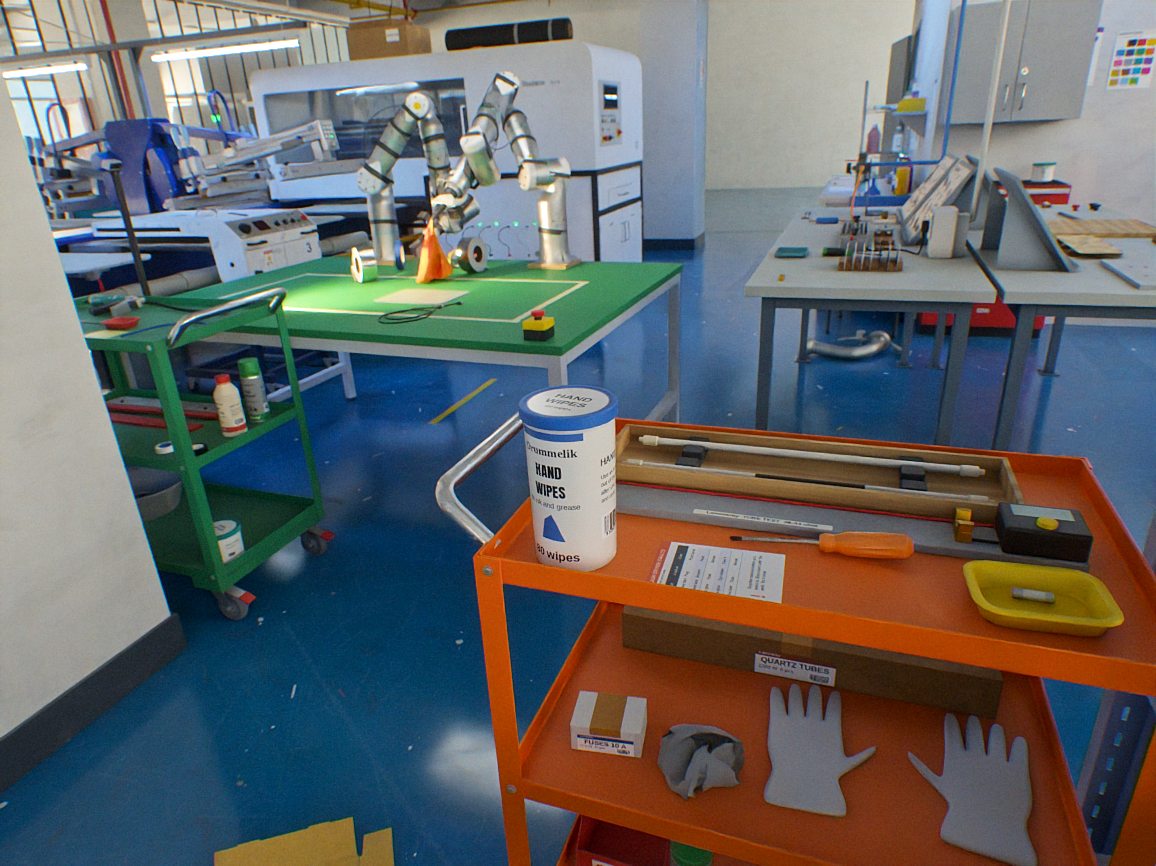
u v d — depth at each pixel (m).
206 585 2.191
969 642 0.686
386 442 3.527
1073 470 1.017
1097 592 0.742
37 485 1.718
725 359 4.473
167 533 2.445
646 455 1.143
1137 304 1.957
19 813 1.641
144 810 1.631
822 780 0.979
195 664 2.083
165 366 1.924
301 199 6.385
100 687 1.903
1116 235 2.742
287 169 4.341
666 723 1.095
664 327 5.242
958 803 0.936
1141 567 0.781
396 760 1.726
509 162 5.246
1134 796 0.683
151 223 3.953
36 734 1.757
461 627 2.178
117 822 1.606
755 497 0.979
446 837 1.531
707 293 6.197
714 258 7.738
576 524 0.834
